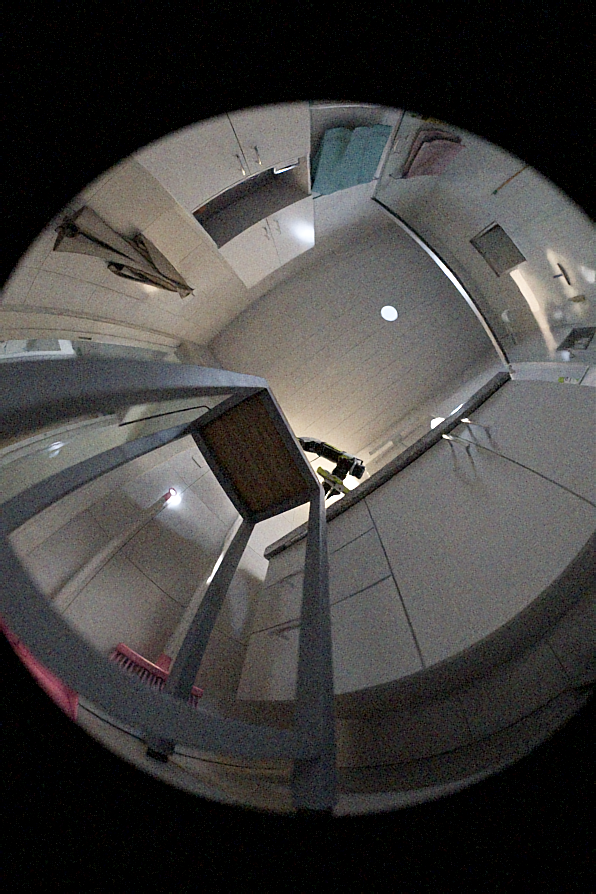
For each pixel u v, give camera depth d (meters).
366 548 0.518
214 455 0.736
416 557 0.391
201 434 0.704
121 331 0.920
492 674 0.282
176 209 0.407
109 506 0.451
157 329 1.307
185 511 0.741
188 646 0.279
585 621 0.164
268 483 0.785
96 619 0.222
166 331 1.429
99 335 0.755
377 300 2.110
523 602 0.170
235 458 0.756
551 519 0.218
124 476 0.554
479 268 1.643
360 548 0.533
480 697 0.239
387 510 0.587
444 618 0.245
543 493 0.261
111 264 0.452
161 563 0.510
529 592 0.173
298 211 0.742
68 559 0.245
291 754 0.062
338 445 2.641
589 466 0.193
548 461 0.288
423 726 0.250
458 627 0.216
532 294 1.237
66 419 0.087
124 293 0.719
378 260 1.924
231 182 0.333
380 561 0.450
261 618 0.516
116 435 1.993
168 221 0.480
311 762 0.065
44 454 0.866
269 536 1.117
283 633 0.421
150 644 0.299
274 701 0.251
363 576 0.444
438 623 0.245
